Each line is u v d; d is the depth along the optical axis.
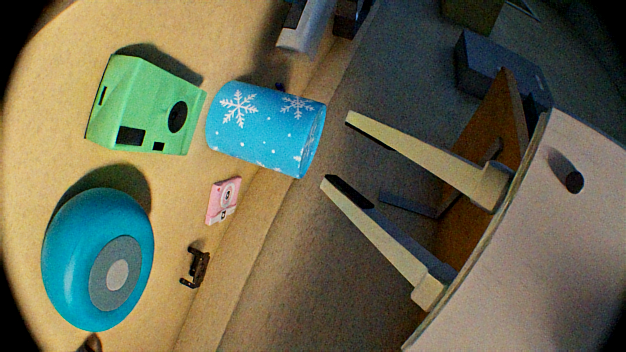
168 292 0.351
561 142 0.061
